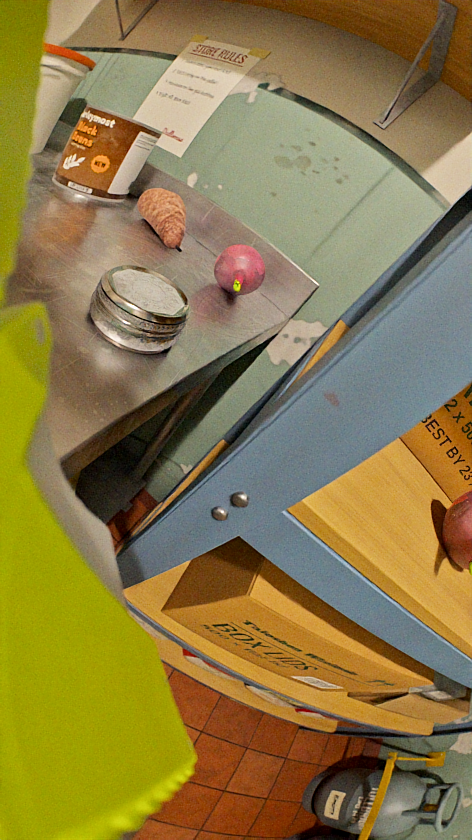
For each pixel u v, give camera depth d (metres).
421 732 0.397
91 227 0.289
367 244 0.408
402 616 0.145
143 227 0.380
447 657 0.155
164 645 0.626
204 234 0.468
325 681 0.344
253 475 0.131
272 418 0.113
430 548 0.184
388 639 0.164
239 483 0.137
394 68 0.207
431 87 0.206
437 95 0.211
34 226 0.221
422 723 0.421
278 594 0.247
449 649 0.148
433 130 0.257
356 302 0.444
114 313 0.183
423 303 0.074
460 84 0.165
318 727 0.630
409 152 0.298
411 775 0.375
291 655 0.298
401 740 0.642
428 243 0.351
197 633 0.368
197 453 0.777
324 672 0.312
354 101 0.277
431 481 0.272
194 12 0.194
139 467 0.797
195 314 0.301
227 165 0.415
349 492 0.160
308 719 0.643
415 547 0.171
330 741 0.709
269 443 0.119
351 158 0.341
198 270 0.387
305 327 0.519
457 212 0.305
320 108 0.305
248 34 0.230
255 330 0.368
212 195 0.455
